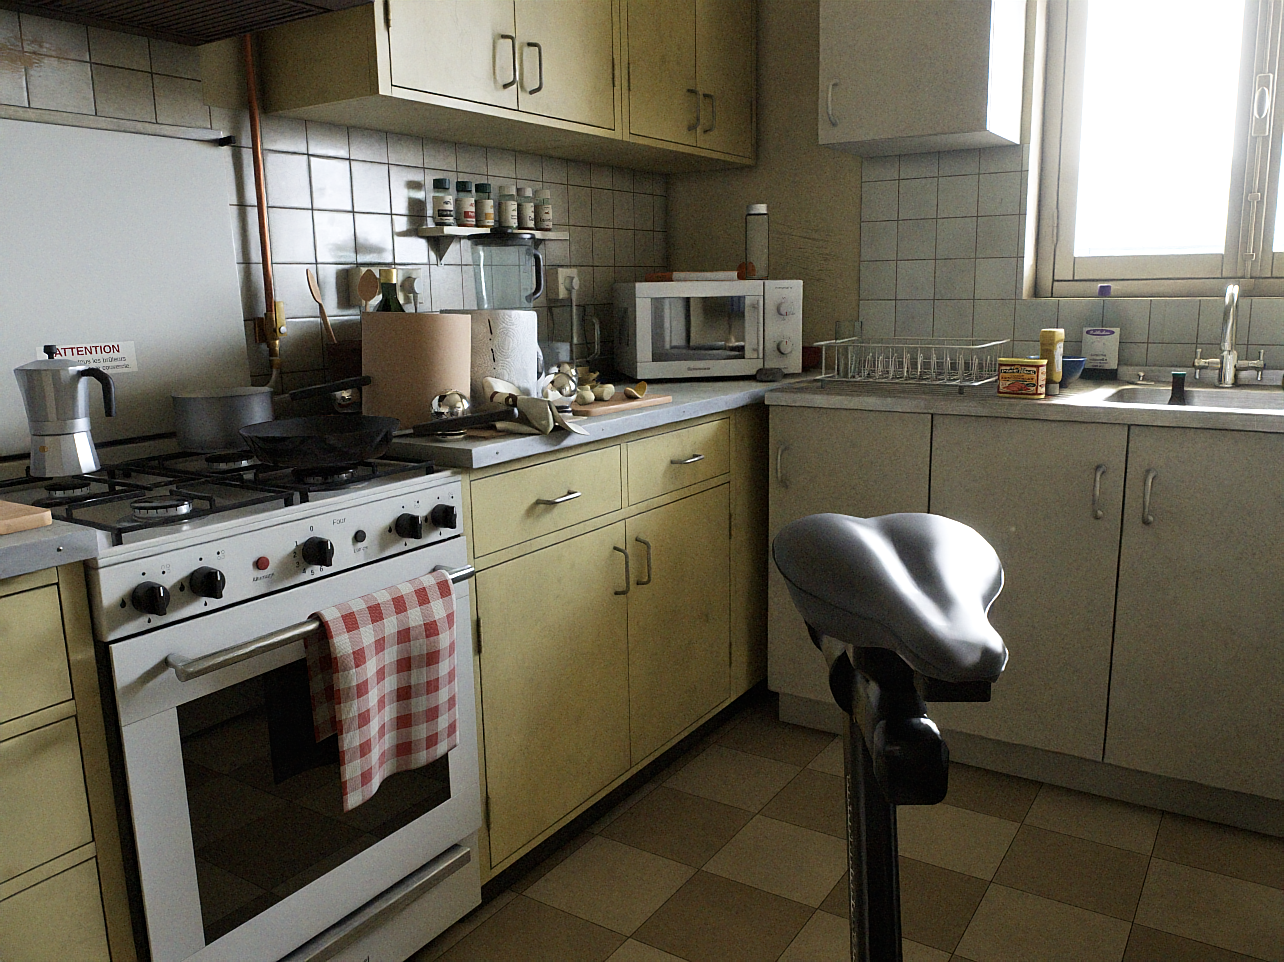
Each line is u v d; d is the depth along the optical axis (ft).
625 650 6.942
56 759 3.714
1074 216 8.694
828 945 5.739
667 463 7.184
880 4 7.840
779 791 7.504
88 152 5.275
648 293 8.419
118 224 5.428
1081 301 8.379
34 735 3.638
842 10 8.009
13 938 3.634
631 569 6.913
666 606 7.354
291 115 6.414
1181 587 6.598
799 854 6.667
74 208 5.228
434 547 5.191
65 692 3.721
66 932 3.800
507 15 6.612
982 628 1.505
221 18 5.339
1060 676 7.127
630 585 6.921
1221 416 6.244
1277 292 7.996
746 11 9.278
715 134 9.007
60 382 4.595
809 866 6.527
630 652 6.999
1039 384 7.168
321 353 6.895
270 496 4.402
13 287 4.994
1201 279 8.278
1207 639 6.565
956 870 6.446
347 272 7.017
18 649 3.565
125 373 5.495
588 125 7.498
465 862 5.498
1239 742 6.564
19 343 5.029
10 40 5.073
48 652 3.655
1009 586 7.215
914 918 5.967
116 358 5.449
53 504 4.360
